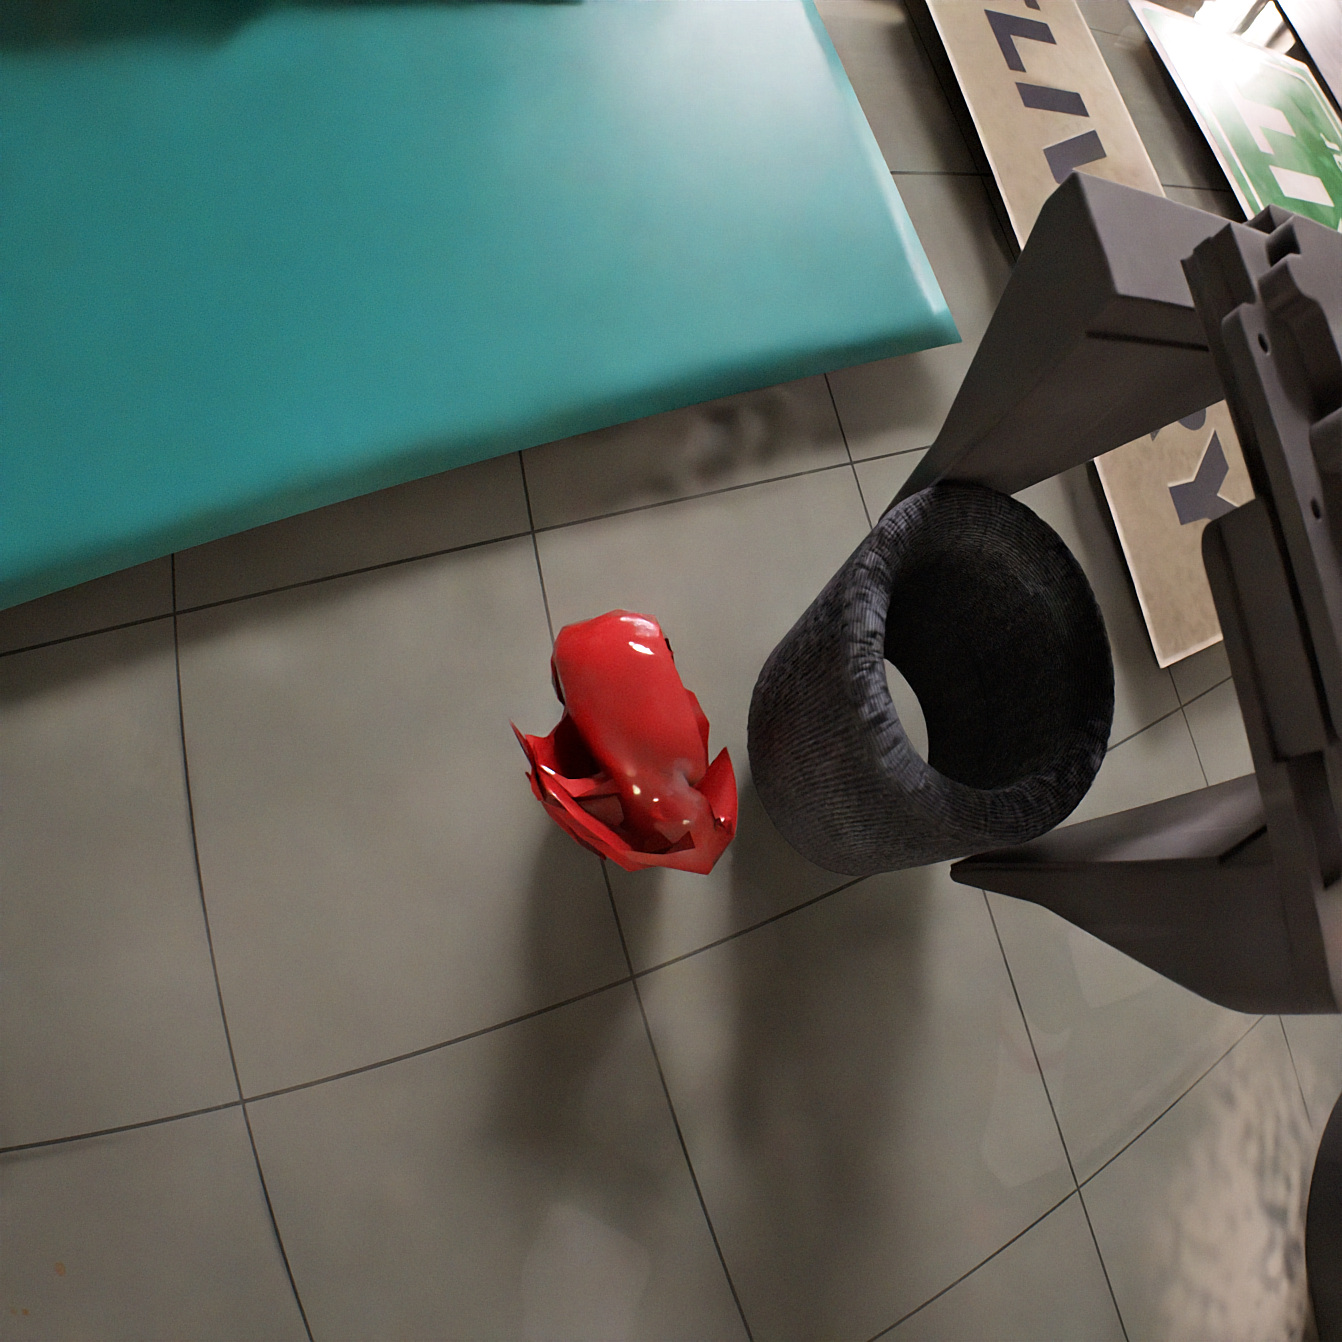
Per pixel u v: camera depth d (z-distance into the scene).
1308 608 0.091
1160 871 0.111
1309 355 0.105
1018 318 0.134
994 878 0.145
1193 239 0.135
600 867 0.180
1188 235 0.135
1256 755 0.097
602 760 0.156
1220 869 0.102
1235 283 0.106
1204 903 0.104
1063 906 0.129
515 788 0.178
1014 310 0.135
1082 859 0.128
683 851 0.156
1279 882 0.094
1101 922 0.122
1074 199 0.122
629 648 0.161
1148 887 0.113
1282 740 0.096
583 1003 0.166
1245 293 0.105
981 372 0.143
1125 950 0.117
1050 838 0.153
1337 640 0.088
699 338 0.233
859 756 0.136
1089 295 0.120
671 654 0.171
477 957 0.160
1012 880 0.140
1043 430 0.150
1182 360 0.141
